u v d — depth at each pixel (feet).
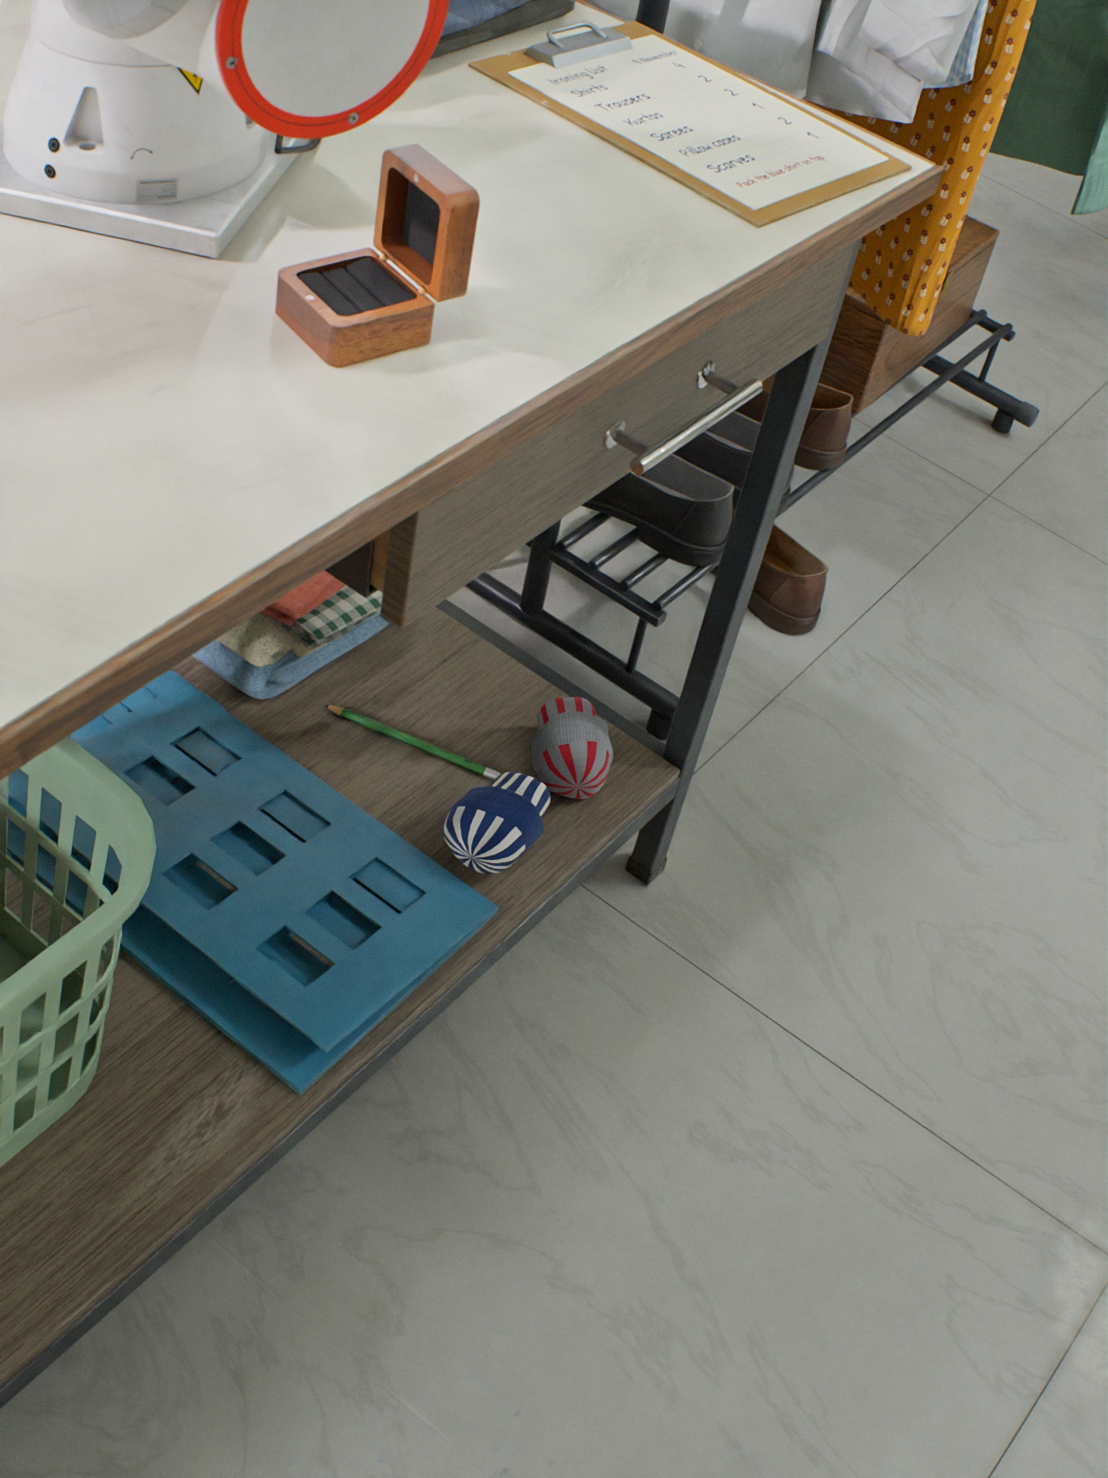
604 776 4.553
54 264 2.679
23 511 2.232
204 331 2.597
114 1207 3.539
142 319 2.598
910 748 5.733
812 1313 4.179
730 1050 4.735
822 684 5.895
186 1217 3.558
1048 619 6.370
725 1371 4.032
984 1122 4.678
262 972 3.936
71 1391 3.734
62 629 2.084
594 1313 4.099
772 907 5.136
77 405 2.415
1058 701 6.034
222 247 2.760
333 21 2.231
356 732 4.656
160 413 2.429
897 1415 4.000
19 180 2.764
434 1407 3.859
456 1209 4.252
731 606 4.315
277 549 2.253
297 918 4.090
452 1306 4.056
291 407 2.486
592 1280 4.164
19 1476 3.561
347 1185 4.252
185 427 2.414
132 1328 3.876
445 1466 3.756
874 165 3.398
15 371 2.454
